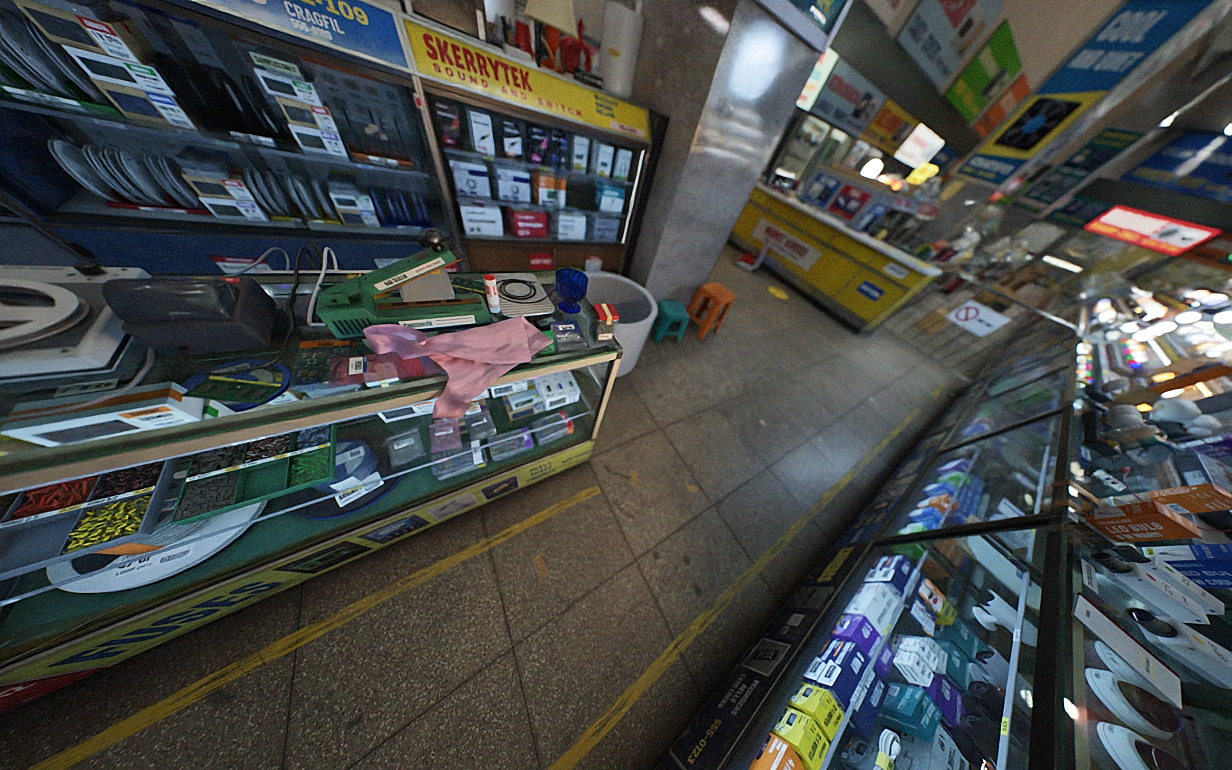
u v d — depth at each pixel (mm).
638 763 922
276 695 835
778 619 1203
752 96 1570
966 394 3094
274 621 918
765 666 991
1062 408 1514
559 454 1217
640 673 1056
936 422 2838
